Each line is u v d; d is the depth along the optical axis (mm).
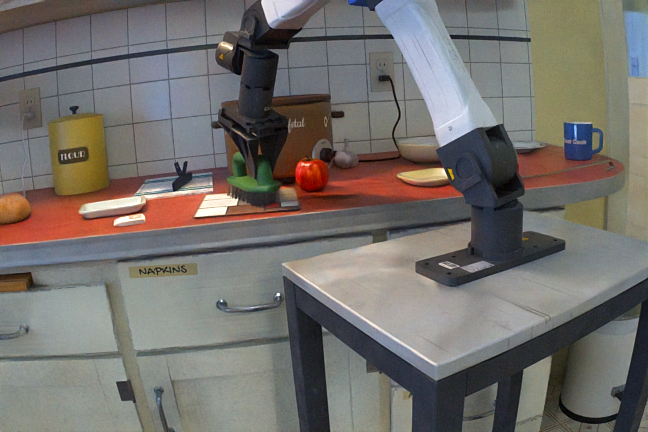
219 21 1359
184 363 885
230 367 905
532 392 1075
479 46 1532
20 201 926
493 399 1051
